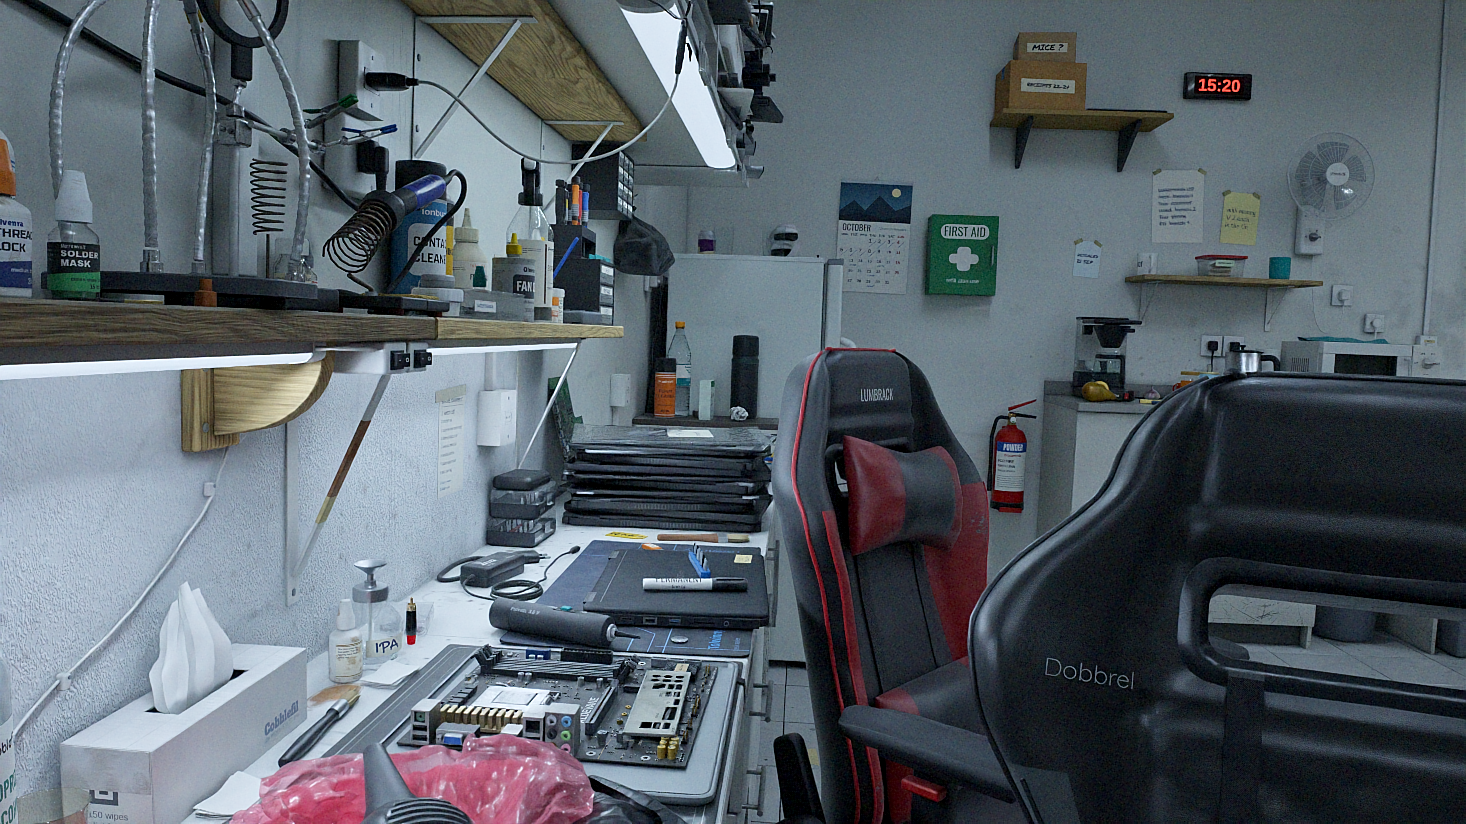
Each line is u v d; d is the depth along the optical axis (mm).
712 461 1762
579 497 1769
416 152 1245
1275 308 4027
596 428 1937
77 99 661
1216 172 4005
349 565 1111
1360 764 662
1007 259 4091
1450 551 669
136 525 740
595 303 1785
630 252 2552
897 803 1376
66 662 669
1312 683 690
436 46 1310
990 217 3964
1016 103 3801
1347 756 667
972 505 1649
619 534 1721
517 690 924
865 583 1476
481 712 852
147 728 683
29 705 635
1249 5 3948
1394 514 688
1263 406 730
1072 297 4083
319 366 801
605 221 2481
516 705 887
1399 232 3968
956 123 4067
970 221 3971
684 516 1777
